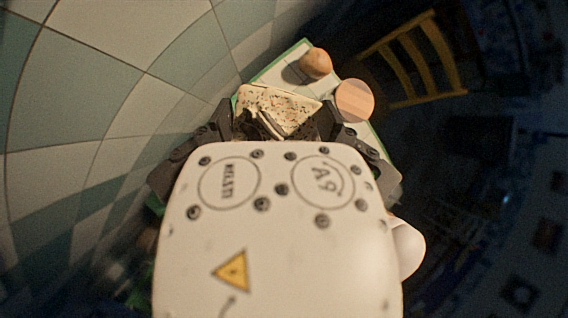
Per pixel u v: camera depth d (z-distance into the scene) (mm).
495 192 1589
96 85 99
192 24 158
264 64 554
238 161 63
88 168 155
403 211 1598
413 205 1625
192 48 202
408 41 405
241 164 62
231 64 362
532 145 1171
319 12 423
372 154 91
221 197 50
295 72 351
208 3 144
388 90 1205
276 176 58
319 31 644
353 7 584
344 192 56
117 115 163
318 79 365
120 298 576
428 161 1520
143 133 264
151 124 270
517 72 852
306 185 56
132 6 72
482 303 843
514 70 885
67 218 136
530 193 983
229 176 57
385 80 1159
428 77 457
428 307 1467
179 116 359
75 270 204
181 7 120
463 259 1233
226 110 108
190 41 185
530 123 1470
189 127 478
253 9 221
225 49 281
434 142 1483
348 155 72
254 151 67
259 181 56
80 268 234
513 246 917
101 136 153
